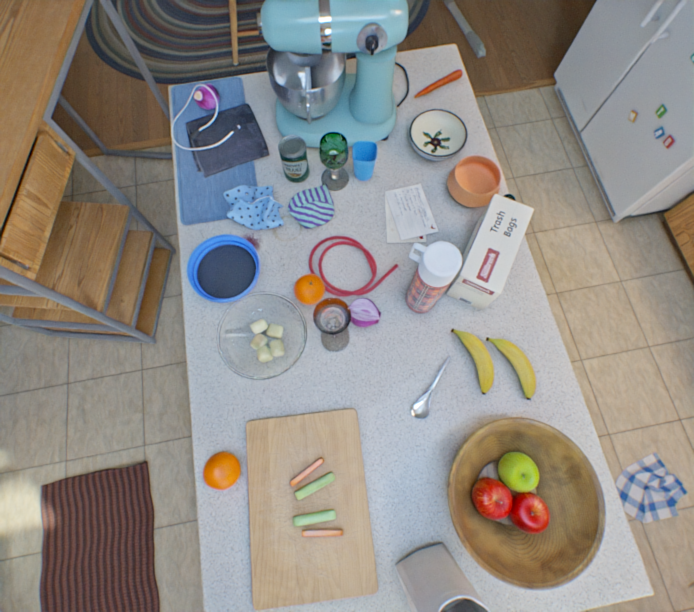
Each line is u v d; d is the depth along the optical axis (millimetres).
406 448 923
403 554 858
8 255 1081
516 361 954
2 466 1759
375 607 828
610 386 1861
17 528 1684
